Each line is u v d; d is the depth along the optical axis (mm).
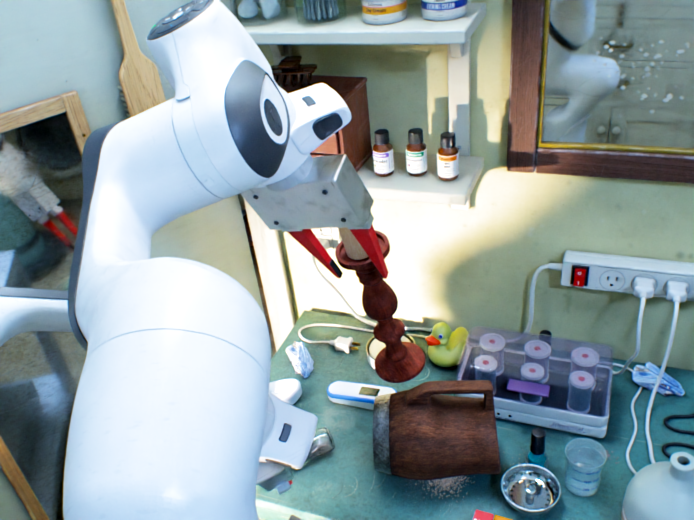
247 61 598
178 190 576
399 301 1318
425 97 1062
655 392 1076
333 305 1390
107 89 1081
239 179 572
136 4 1056
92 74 1058
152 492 323
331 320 1368
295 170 706
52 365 1211
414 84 1056
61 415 1263
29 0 963
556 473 1010
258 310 433
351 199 724
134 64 1052
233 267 1371
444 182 1013
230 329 394
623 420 1077
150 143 565
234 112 547
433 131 1089
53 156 1066
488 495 992
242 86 562
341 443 1102
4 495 1264
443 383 966
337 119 687
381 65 1059
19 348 1160
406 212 1195
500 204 1119
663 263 1061
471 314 1272
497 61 991
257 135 556
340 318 1370
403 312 1331
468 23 865
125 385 355
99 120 1093
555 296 1182
